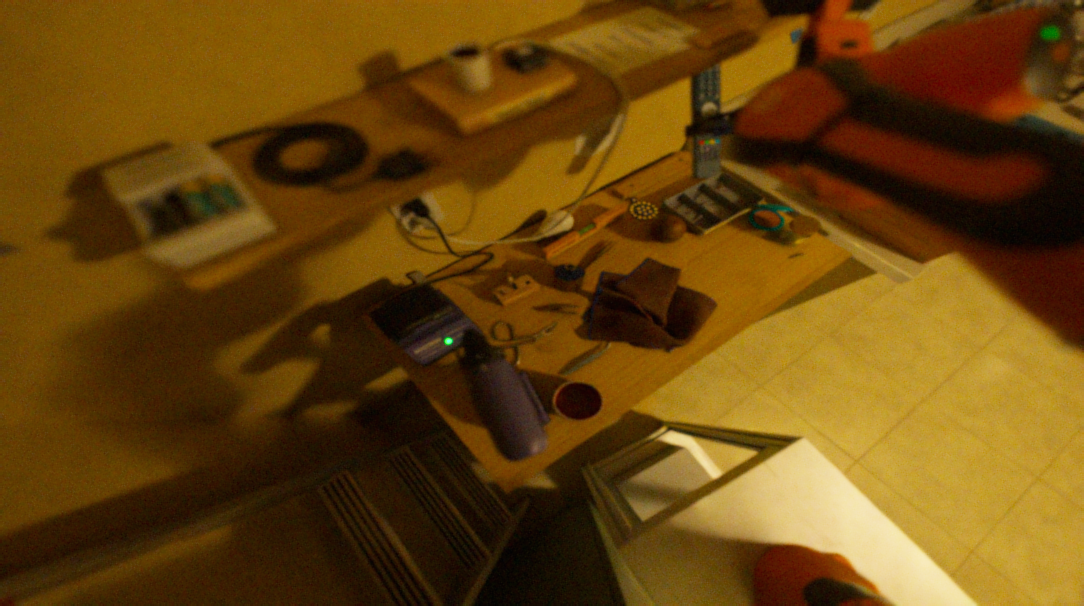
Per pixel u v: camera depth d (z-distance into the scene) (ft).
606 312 2.247
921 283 5.586
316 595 2.076
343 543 2.547
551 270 2.437
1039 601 3.836
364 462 2.688
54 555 1.360
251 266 0.922
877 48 3.382
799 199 2.663
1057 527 4.134
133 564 1.526
